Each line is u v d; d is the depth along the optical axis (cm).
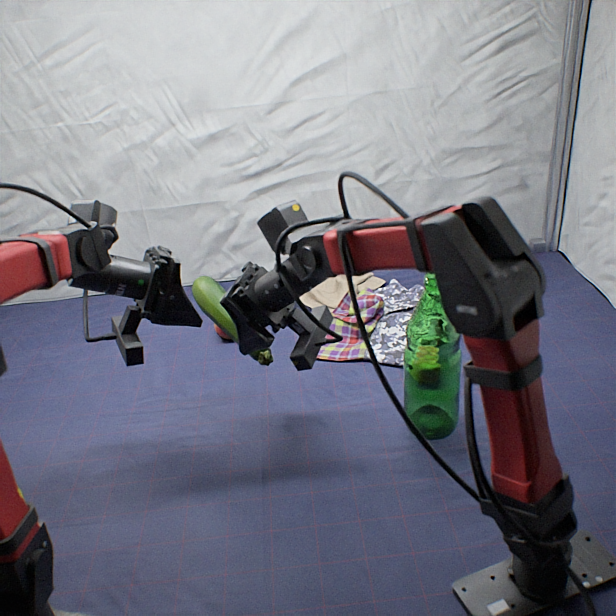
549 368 110.5
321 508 87.7
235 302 89.3
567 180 141.6
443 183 143.3
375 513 86.0
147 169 137.2
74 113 130.2
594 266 133.3
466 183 143.4
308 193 142.7
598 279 132.4
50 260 72.6
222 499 90.9
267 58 127.4
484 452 94.2
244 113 132.5
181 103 131.1
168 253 90.6
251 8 122.6
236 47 125.9
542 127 138.4
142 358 88.7
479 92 133.2
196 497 91.7
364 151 138.0
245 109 132.1
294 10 123.5
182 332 132.9
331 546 82.0
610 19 116.4
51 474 98.7
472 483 89.1
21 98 128.4
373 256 71.4
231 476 94.7
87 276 84.7
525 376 62.1
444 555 79.2
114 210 88.9
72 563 83.4
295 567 79.7
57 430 108.1
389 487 89.9
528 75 132.4
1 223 141.4
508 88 133.3
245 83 129.5
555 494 68.6
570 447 93.5
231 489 92.4
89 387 118.5
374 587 76.2
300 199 143.2
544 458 65.9
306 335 93.1
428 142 138.1
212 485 93.5
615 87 117.5
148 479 95.8
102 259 82.2
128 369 122.6
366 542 82.0
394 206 64.0
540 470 65.7
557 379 107.6
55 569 82.9
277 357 121.4
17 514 67.1
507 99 134.5
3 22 121.3
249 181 139.9
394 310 124.4
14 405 115.7
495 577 74.7
